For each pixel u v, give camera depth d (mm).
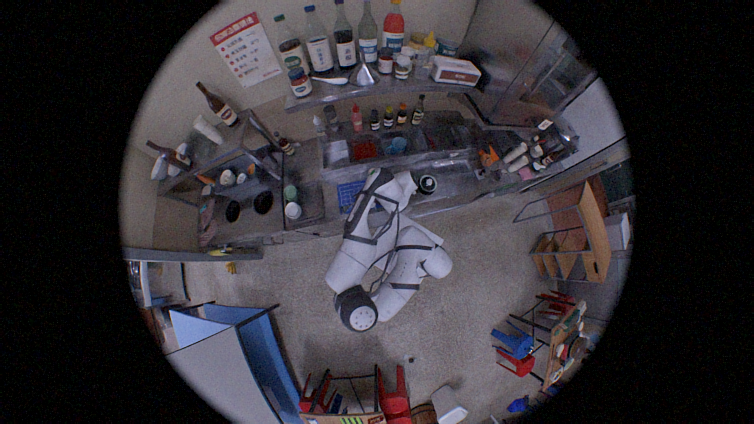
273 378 1008
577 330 620
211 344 490
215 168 855
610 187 1727
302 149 962
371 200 485
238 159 857
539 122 524
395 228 942
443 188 904
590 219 725
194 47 184
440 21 373
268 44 344
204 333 687
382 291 470
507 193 1699
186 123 441
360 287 408
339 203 873
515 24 198
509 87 364
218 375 395
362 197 488
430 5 307
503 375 1156
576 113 668
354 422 570
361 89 467
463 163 948
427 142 861
